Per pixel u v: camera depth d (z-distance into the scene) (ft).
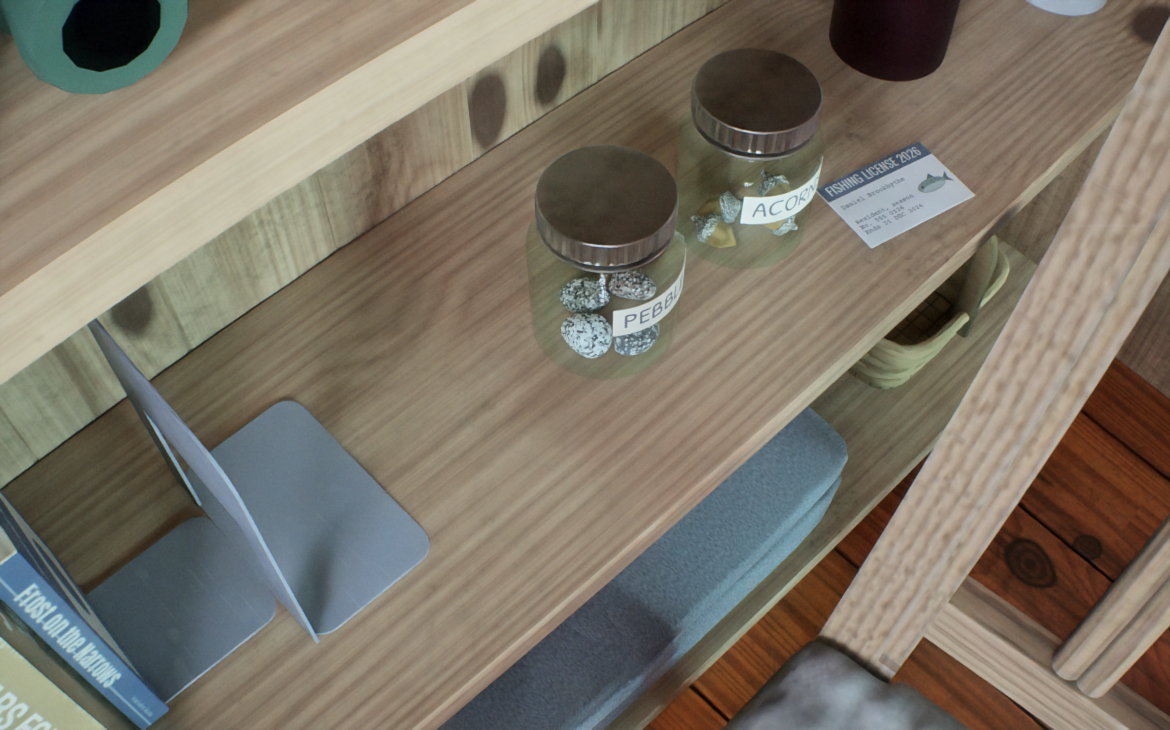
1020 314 1.216
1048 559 3.461
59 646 1.398
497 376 2.062
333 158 0.809
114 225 0.705
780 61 2.007
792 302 2.151
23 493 1.928
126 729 1.608
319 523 1.896
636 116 2.422
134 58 0.749
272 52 0.790
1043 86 2.497
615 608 2.698
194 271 1.974
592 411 2.021
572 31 2.309
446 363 2.077
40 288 0.684
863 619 1.650
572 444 1.985
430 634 1.796
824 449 2.952
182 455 1.593
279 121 0.753
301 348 2.096
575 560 1.867
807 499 2.882
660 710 2.955
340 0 0.821
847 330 2.116
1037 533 3.512
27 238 0.698
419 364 2.076
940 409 3.417
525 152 2.364
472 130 2.295
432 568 1.859
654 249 1.820
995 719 3.184
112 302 0.739
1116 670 1.423
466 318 2.132
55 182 0.724
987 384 1.294
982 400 1.310
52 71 0.714
